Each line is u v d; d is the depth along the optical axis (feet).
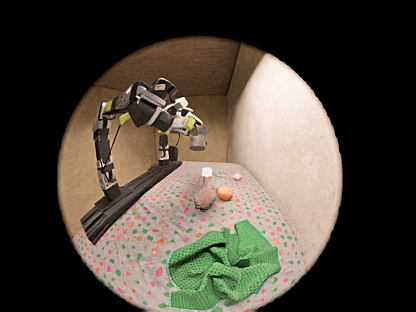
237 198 1.285
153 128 7.183
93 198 2.269
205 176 0.901
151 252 0.522
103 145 0.621
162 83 0.354
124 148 4.433
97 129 0.443
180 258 0.433
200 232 0.778
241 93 2.338
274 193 1.288
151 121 0.557
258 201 1.167
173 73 2.454
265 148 1.622
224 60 1.370
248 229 0.744
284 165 1.023
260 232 0.674
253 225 0.779
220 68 2.079
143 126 5.790
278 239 0.527
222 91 4.745
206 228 0.823
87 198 1.857
